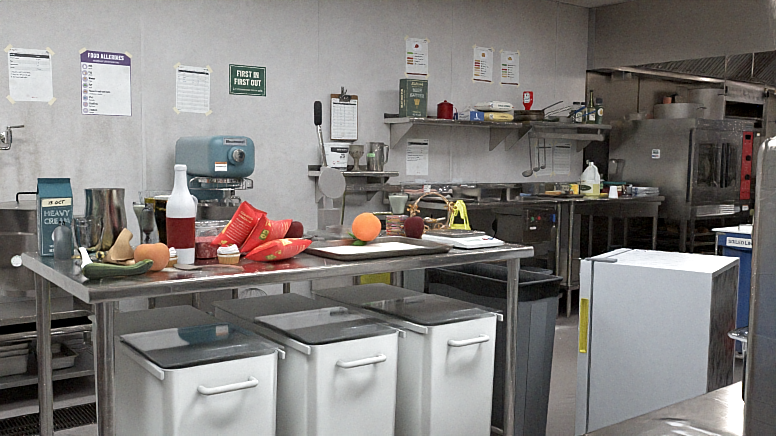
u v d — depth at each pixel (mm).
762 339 395
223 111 4692
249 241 2184
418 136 5654
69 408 3564
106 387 1794
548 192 5931
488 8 5989
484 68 6008
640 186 6538
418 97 5361
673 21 6063
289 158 5000
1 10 3905
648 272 2577
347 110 5213
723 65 7651
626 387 2647
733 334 2831
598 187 6153
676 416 915
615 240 7218
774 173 387
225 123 4706
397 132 5414
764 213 392
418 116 5374
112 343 1798
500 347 2851
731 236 4358
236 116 4747
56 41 4077
